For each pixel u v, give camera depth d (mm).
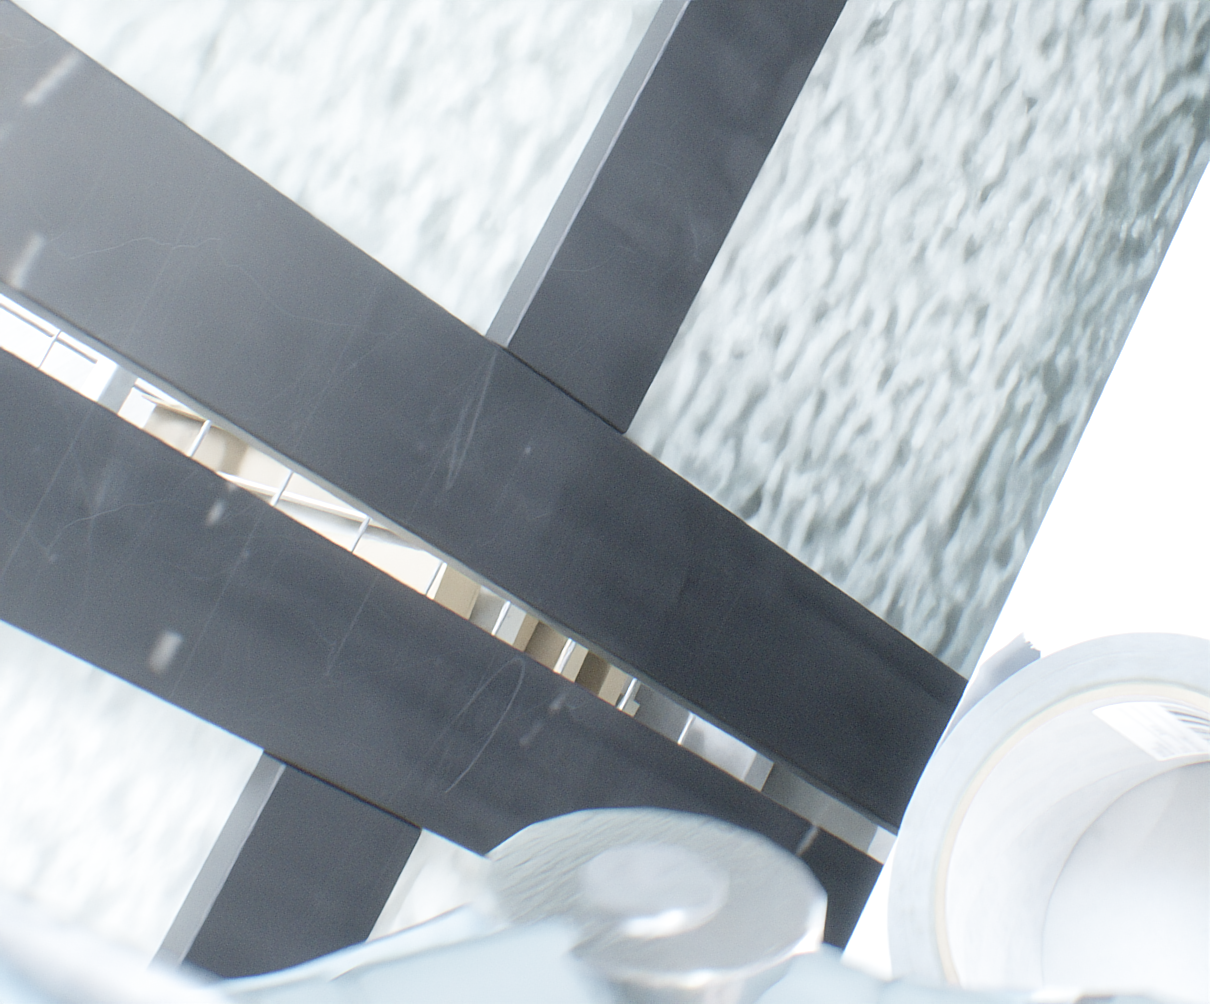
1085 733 611
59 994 77
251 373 803
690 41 916
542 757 920
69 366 2095
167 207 772
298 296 811
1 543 751
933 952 591
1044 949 627
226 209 787
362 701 857
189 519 796
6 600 755
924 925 596
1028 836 621
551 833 131
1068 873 633
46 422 755
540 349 889
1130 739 616
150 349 776
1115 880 626
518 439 887
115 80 752
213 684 813
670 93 913
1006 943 613
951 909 596
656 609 949
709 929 124
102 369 1148
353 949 124
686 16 912
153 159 766
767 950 123
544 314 888
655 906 125
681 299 934
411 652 869
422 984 117
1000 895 615
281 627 828
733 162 941
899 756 1066
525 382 885
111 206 758
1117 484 678
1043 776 616
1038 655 628
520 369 883
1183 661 593
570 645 1387
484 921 125
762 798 1009
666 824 133
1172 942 612
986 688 624
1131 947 616
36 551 759
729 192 942
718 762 1502
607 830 132
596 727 937
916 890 601
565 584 914
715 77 927
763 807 1010
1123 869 627
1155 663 597
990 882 612
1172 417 679
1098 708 601
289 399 815
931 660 1071
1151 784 633
